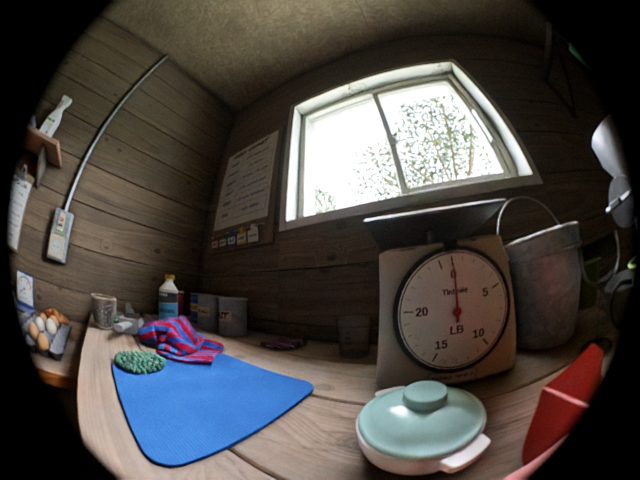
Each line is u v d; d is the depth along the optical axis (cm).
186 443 6.5
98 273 39.8
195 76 85.3
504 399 8.7
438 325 18.8
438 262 20.8
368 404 12.2
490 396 10.8
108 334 21.2
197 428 9.2
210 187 105.5
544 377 6.9
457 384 16.6
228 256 82.7
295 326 57.9
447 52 54.3
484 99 43.7
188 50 62.8
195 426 9.4
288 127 86.5
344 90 80.3
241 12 49.5
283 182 76.3
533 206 31.4
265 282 68.1
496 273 17.0
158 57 53.8
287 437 11.5
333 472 6.8
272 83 107.6
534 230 30.5
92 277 36.5
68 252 25.9
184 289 81.0
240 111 128.5
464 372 15.9
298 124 90.8
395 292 23.7
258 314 66.1
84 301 30.1
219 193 99.8
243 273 75.1
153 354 21.1
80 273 30.8
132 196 59.0
